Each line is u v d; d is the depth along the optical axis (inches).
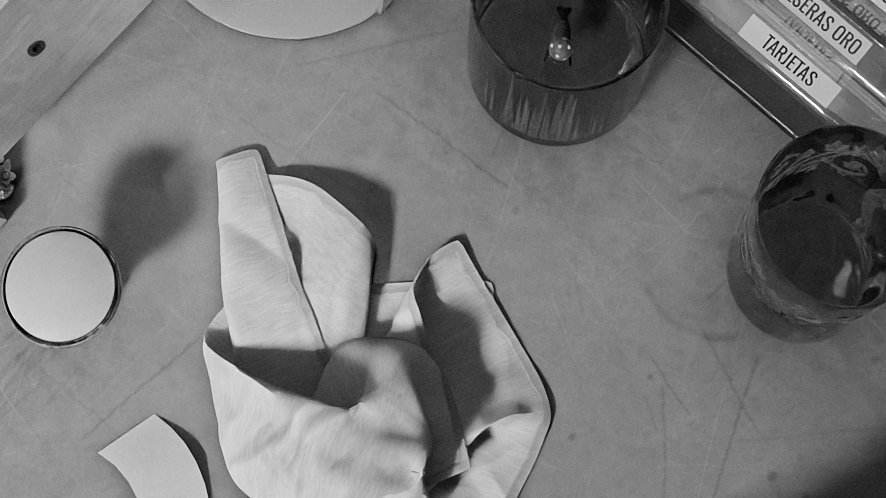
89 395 32.71
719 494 32.56
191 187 33.50
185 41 34.06
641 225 33.51
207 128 33.73
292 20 34.04
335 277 32.54
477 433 32.09
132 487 32.01
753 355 33.07
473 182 33.62
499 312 33.06
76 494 32.36
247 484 31.81
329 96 33.89
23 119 32.31
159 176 33.54
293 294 32.65
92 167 33.55
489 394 32.67
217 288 33.14
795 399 32.92
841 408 32.91
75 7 31.14
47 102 32.35
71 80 32.30
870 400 32.94
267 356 32.49
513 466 32.53
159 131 33.70
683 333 33.13
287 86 33.92
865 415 32.89
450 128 33.81
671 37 34.24
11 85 31.58
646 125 33.89
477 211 33.51
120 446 32.37
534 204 33.55
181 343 32.93
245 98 33.86
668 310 33.21
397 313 32.68
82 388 32.74
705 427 32.80
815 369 33.04
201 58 34.00
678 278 33.33
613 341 33.08
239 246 32.92
